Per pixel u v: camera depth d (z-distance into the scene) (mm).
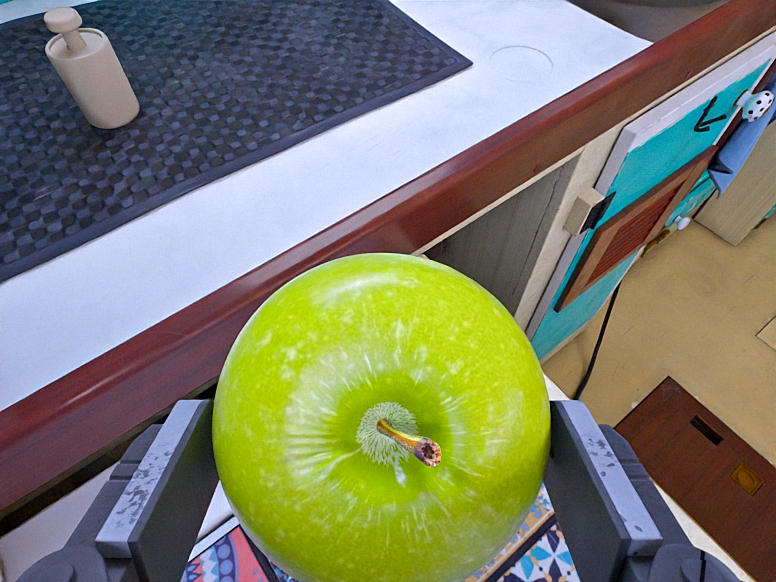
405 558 88
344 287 96
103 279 302
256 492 90
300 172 353
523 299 684
